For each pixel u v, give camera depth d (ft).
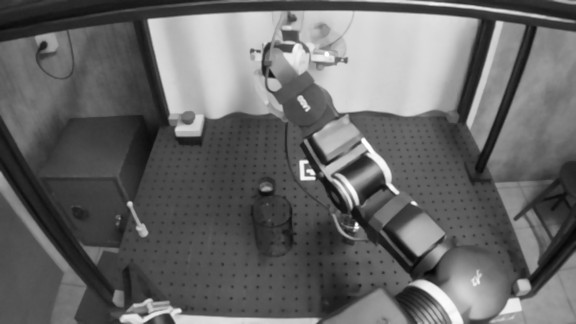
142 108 5.671
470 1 0.934
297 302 2.352
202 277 2.486
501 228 2.689
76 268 1.944
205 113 3.699
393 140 3.440
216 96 3.561
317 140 1.753
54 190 5.024
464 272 1.373
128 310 1.743
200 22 3.045
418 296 1.329
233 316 2.283
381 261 2.560
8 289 4.097
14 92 4.460
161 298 1.939
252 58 1.845
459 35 3.137
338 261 2.566
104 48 4.919
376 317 1.201
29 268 4.647
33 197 1.512
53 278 5.254
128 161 5.158
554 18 0.923
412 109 3.647
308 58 2.006
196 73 3.384
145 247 2.654
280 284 2.449
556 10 0.903
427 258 1.478
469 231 2.691
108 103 5.584
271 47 1.748
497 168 6.651
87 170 4.870
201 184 3.097
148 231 2.757
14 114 4.483
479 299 1.293
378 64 3.388
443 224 2.752
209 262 2.572
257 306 2.335
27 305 4.455
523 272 2.391
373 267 2.521
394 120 3.647
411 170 3.166
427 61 3.314
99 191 5.016
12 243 4.321
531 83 5.313
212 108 3.631
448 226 2.736
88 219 5.491
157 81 3.285
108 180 4.841
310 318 2.279
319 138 1.756
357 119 3.664
